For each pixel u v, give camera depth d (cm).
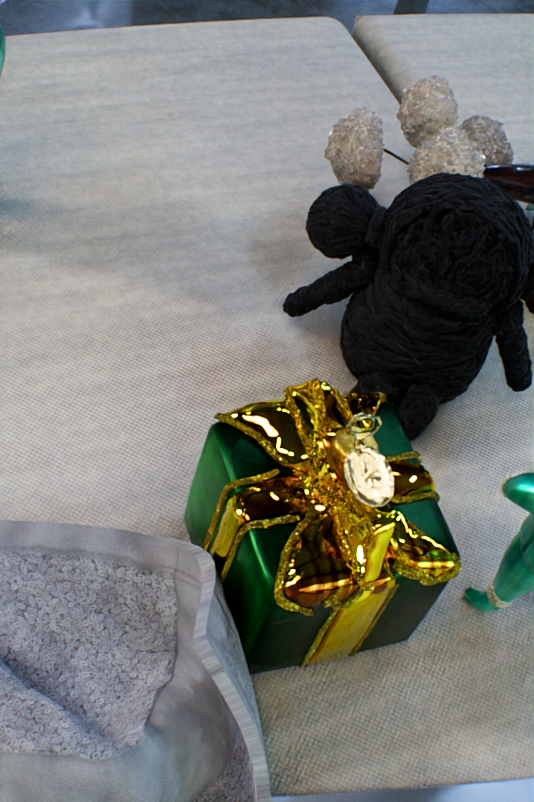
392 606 36.0
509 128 59.7
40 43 56.0
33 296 45.7
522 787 36.8
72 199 49.5
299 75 58.6
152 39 58.0
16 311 45.0
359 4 225.0
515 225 39.8
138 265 47.9
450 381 43.9
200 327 46.5
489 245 39.6
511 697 39.0
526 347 43.9
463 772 36.9
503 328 42.8
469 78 61.9
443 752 37.2
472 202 39.5
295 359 46.5
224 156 53.3
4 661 35.6
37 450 41.3
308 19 62.4
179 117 54.5
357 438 34.1
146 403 43.6
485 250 39.6
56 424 42.1
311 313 48.2
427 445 45.2
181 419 43.5
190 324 46.5
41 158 50.7
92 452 41.7
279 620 34.2
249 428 36.4
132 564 38.0
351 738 36.9
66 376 43.6
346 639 36.7
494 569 42.2
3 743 30.8
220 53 58.4
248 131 54.9
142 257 48.2
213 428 36.5
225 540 35.7
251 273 49.0
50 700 32.1
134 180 51.1
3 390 42.6
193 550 37.2
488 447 45.8
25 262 46.7
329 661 38.5
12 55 55.0
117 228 49.0
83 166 51.0
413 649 39.4
